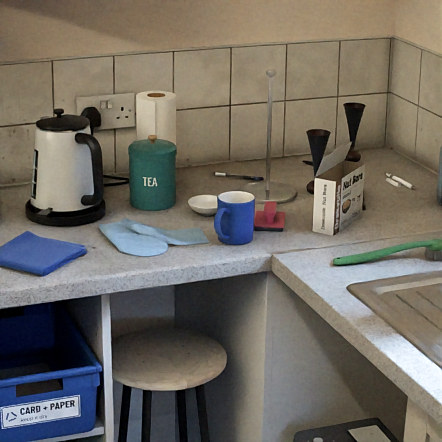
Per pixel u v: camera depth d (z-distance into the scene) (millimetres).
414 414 1942
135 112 2799
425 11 2837
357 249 2388
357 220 2551
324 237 2451
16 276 2231
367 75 3001
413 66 2913
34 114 2706
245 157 2953
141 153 2545
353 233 2475
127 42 2738
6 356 2697
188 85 2826
